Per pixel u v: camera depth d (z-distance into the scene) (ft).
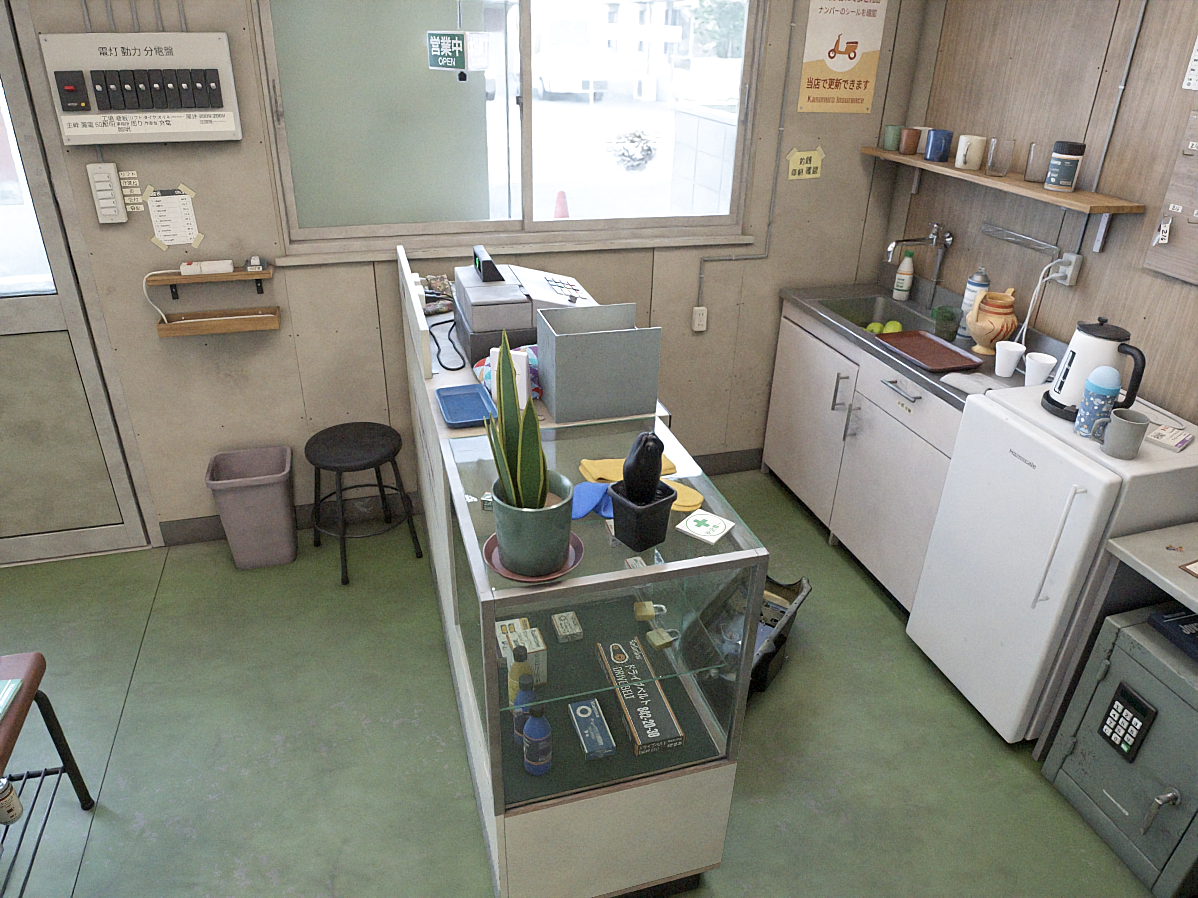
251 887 5.563
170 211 7.619
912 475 7.875
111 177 7.255
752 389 10.608
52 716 5.610
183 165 7.480
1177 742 5.392
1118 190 6.906
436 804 6.253
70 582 8.510
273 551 8.833
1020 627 6.494
